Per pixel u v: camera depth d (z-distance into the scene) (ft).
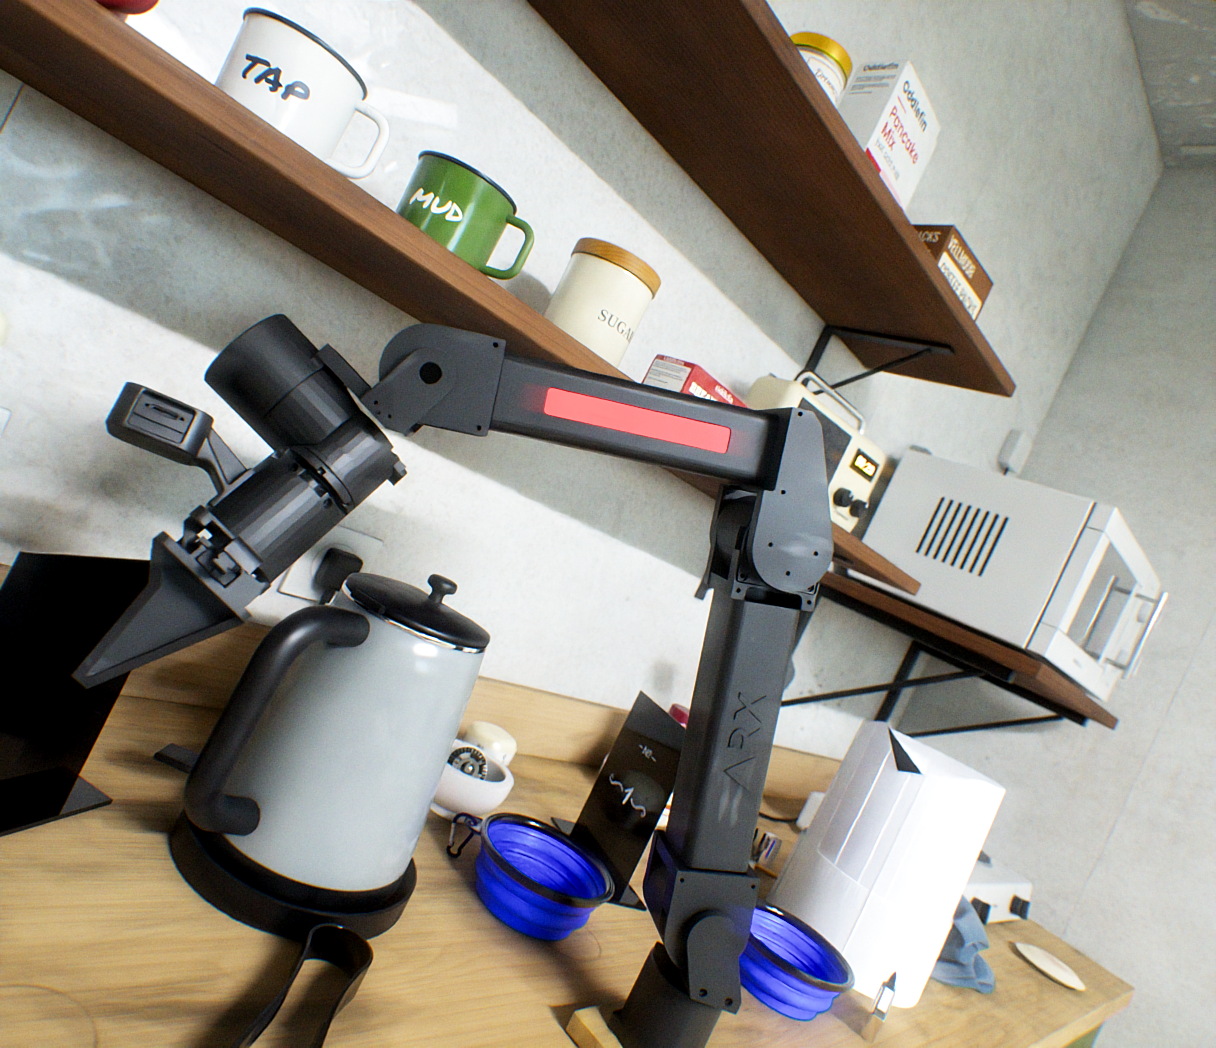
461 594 3.174
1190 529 5.435
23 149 1.936
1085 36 4.963
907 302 3.436
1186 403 5.698
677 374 2.926
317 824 1.761
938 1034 2.815
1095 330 6.271
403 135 2.498
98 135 2.019
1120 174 5.872
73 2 1.289
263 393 1.516
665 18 2.362
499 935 2.121
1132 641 4.991
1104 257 6.129
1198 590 5.295
